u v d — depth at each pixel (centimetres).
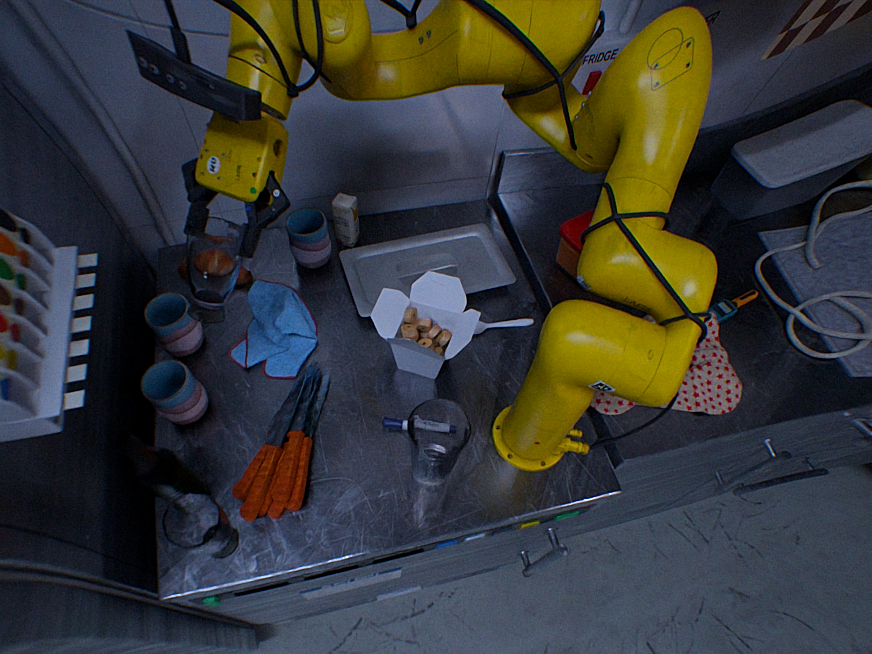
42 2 69.9
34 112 74.0
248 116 46.8
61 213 69.9
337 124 87.1
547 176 107.3
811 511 169.1
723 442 88.0
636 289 53.4
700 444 82.7
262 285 92.5
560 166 105.5
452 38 51.9
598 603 151.9
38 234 50.0
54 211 68.4
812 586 157.2
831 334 92.5
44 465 53.8
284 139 55.7
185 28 71.0
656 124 50.6
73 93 75.6
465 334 75.9
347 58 50.3
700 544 161.8
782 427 90.0
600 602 152.0
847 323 94.7
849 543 164.6
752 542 162.8
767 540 163.3
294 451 72.1
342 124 87.4
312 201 101.0
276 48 50.9
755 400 86.2
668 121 50.3
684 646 146.5
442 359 75.6
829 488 173.5
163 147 82.6
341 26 48.6
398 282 92.9
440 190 106.5
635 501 119.9
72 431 60.7
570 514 81.9
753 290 96.3
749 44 97.2
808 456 129.3
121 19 70.3
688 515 166.5
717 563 158.9
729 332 93.4
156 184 88.1
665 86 49.4
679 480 110.4
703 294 50.6
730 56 97.3
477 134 95.9
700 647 146.5
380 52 59.1
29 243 49.3
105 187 86.5
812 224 106.1
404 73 59.5
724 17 91.6
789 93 109.3
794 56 103.2
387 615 147.8
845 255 103.0
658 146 51.2
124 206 90.3
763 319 95.4
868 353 91.3
